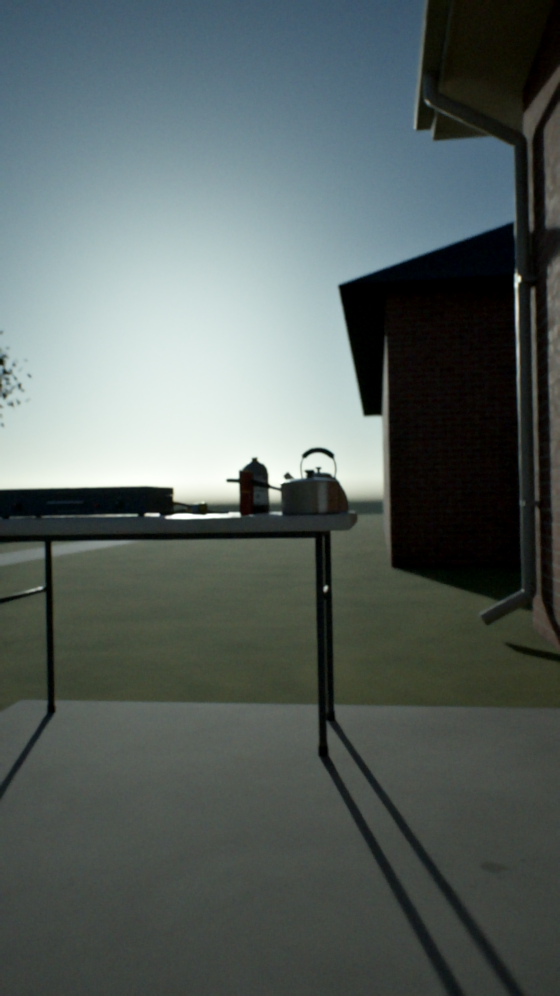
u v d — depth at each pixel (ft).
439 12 11.914
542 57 12.320
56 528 7.247
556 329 11.736
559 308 11.518
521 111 14.707
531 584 13.302
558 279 11.545
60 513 7.964
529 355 13.315
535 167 13.015
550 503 12.386
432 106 13.647
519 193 13.333
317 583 7.297
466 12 11.671
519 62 13.045
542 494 12.979
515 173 13.389
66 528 7.233
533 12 11.703
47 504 7.983
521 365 13.345
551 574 12.417
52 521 7.258
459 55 12.803
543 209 12.468
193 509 7.980
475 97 14.158
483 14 11.728
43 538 7.437
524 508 13.340
